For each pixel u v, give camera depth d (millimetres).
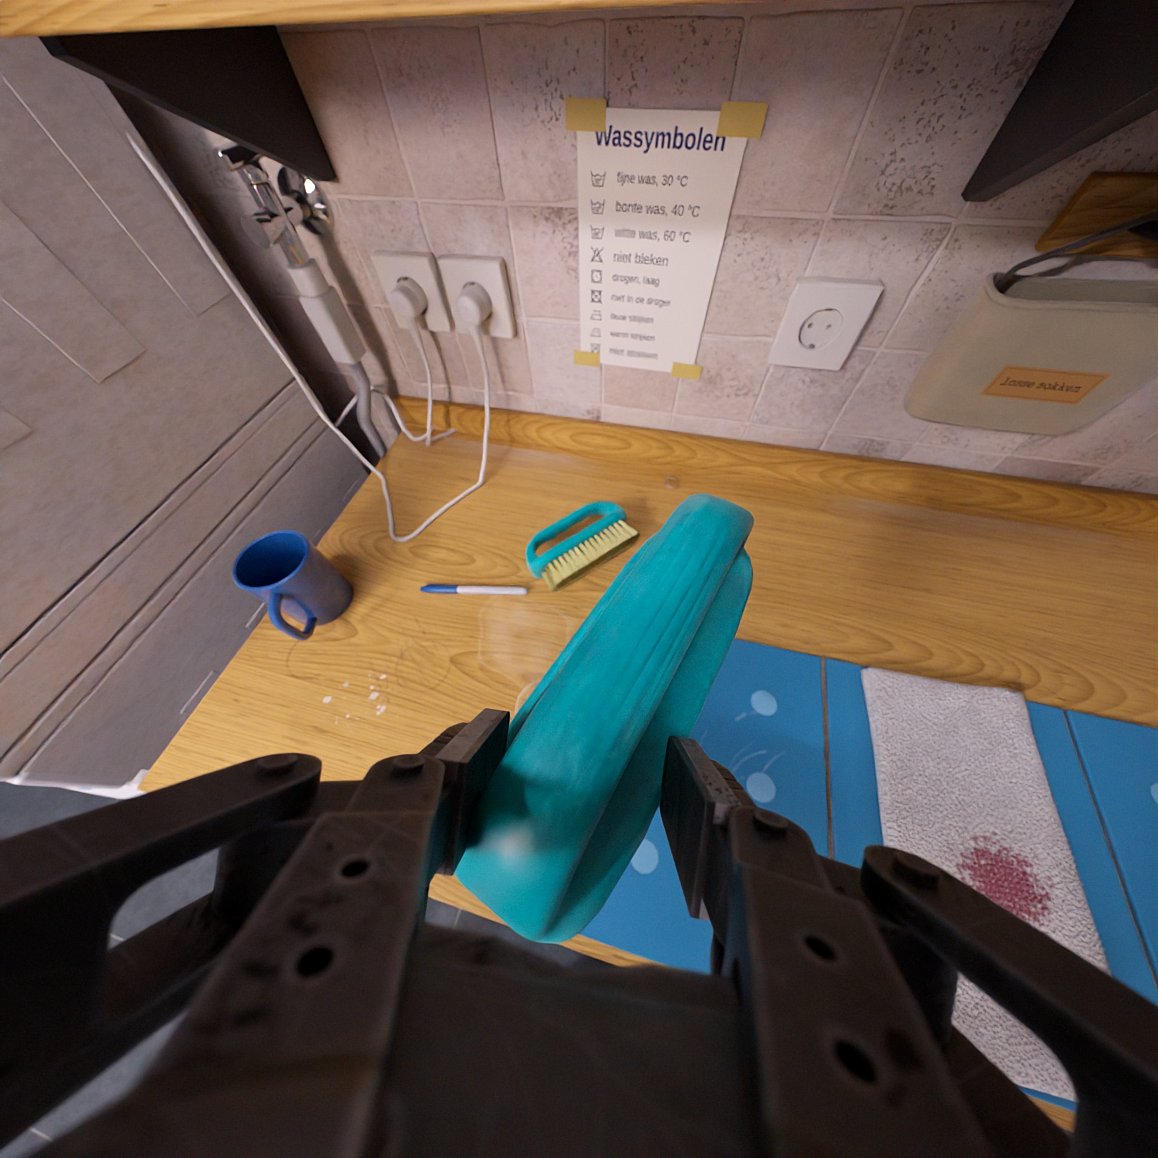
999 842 332
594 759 76
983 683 414
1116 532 503
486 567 518
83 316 353
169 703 485
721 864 63
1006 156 271
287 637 478
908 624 452
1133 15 199
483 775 86
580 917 90
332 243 471
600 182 363
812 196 339
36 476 346
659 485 580
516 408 605
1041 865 323
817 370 452
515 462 618
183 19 179
